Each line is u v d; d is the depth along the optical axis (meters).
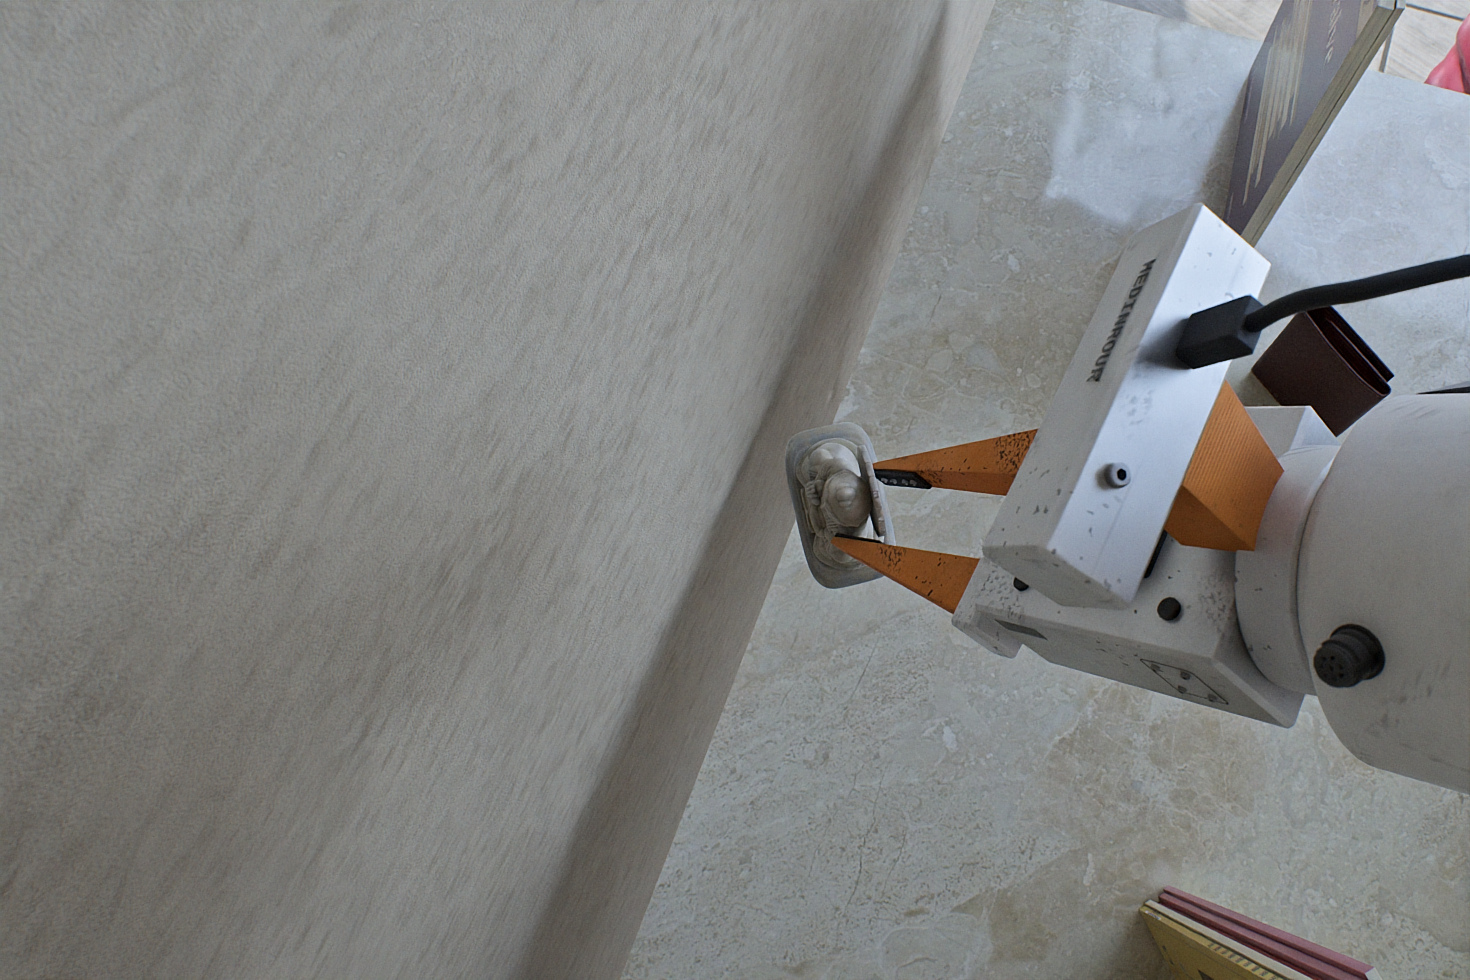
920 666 0.684
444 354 0.348
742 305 0.645
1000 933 0.625
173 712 0.280
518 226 0.367
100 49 0.202
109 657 0.253
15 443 0.211
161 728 0.277
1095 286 0.793
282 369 0.277
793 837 0.643
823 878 0.635
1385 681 0.189
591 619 0.567
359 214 0.286
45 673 0.236
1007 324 0.780
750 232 0.614
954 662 0.685
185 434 0.252
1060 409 0.211
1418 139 0.848
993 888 0.634
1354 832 0.648
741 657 0.995
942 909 0.629
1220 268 0.212
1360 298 0.167
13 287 0.201
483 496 0.406
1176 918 0.556
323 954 0.401
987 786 0.656
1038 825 0.648
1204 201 0.823
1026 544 0.188
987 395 0.758
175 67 0.218
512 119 0.342
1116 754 0.664
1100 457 0.192
